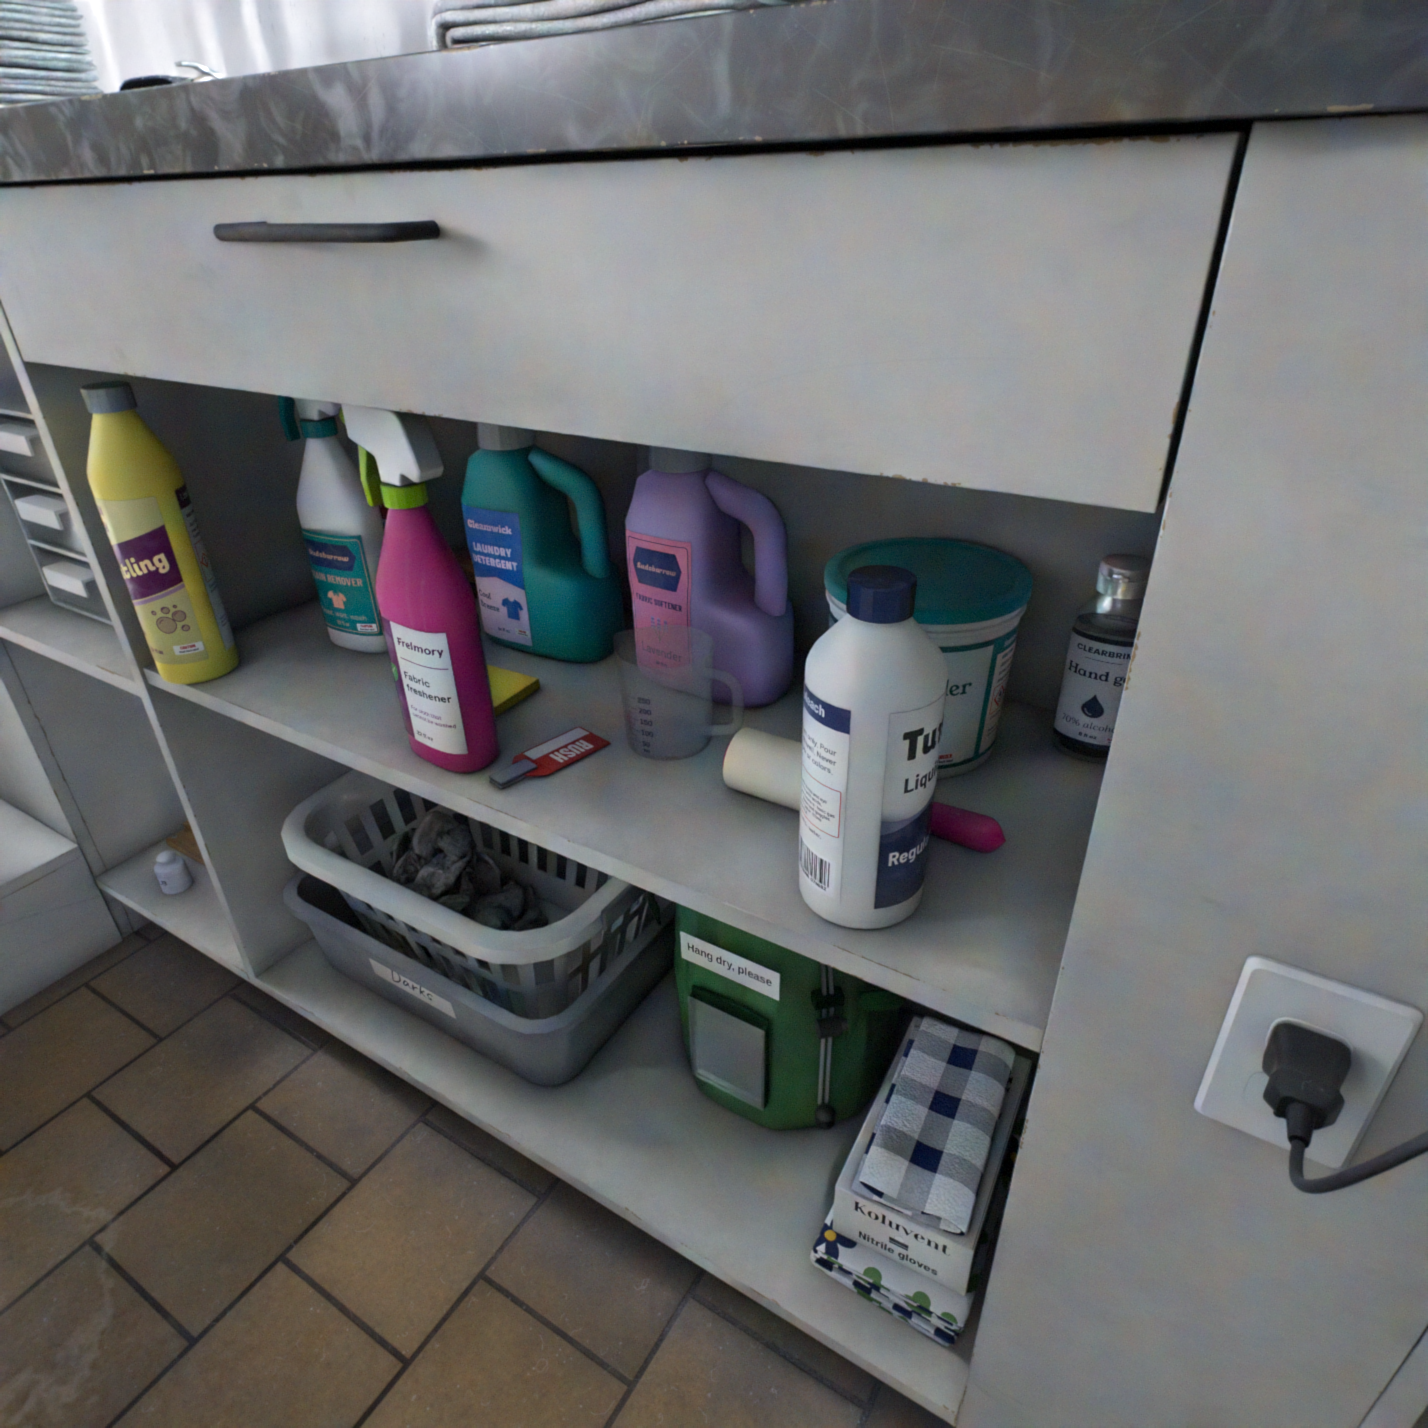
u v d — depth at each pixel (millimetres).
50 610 1186
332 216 547
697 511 804
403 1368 913
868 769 543
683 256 438
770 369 440
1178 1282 559
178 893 1354
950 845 685
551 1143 985
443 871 1166
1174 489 369
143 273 669
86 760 1339
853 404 426
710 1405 879
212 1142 1137
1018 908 624
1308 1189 362
